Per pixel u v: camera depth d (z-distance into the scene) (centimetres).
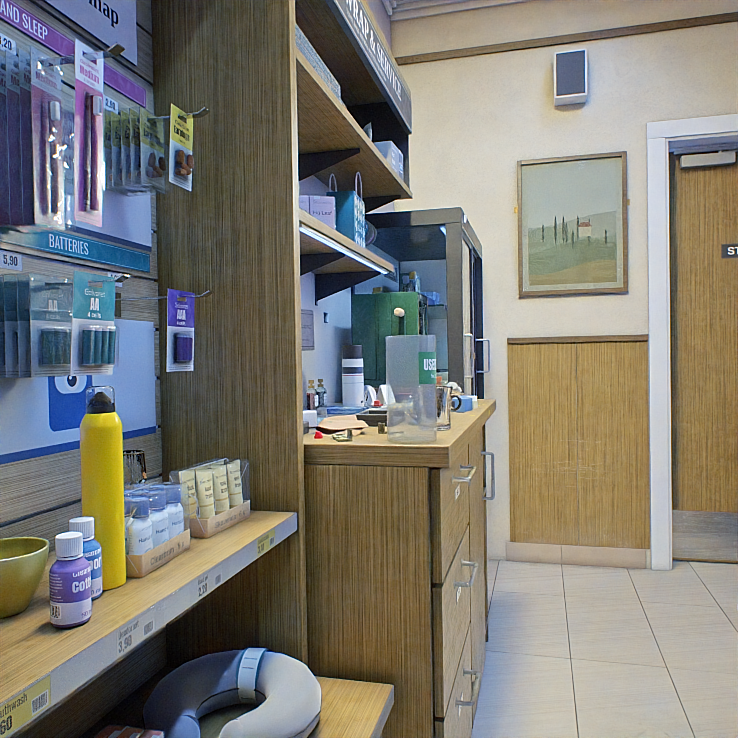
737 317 327.7
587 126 328.6
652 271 321.5
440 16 345.6
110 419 82.4
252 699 112.1
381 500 123.0
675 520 336.9
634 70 322.6
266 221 122.2
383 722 113.0
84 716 106.1
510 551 341.6
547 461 336.0
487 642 246.1
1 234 90.7
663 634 250.5
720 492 331.4
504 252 340.1
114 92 115.7
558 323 334.2
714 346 330.6
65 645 66.2
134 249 120.8
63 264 103.9
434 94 347.3
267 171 121.9
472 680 171.3
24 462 94.5
